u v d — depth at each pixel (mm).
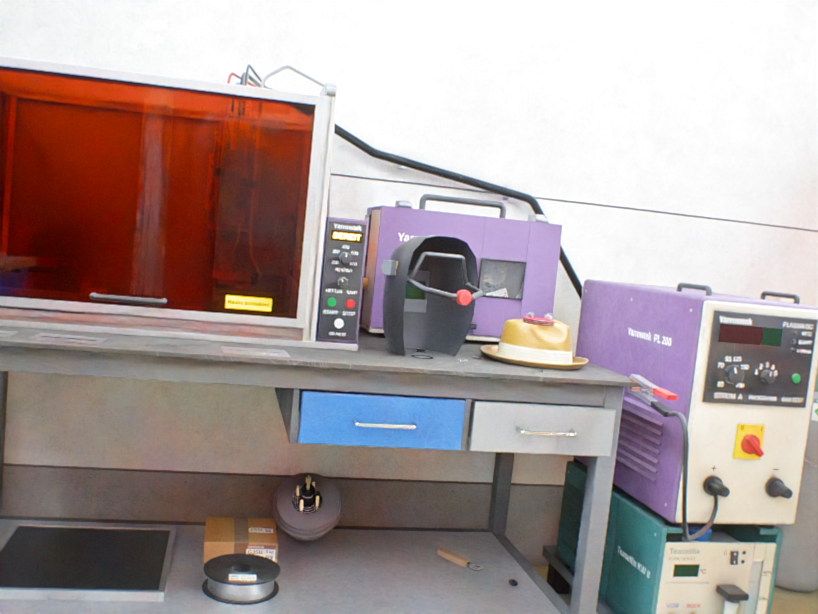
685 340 2034
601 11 2740
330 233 2017
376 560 2391
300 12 2543
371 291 2381
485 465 2818
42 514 2536
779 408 2043
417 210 2355
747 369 2006
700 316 1990
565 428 1980
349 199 2632
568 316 2825
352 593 2151
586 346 2589
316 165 1973
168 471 2614
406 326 2194
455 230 2384
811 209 2978
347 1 2569
